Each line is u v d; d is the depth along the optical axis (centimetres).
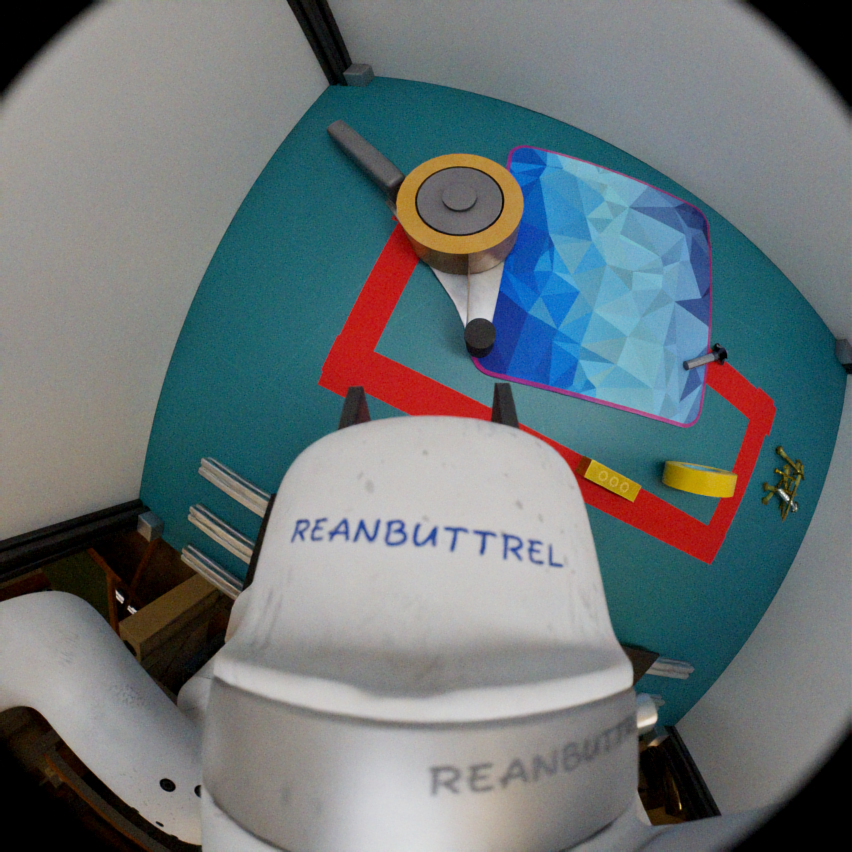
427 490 5.7
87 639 8.6
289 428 34.1
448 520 5.3
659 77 15.0
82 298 19.8
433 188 25.8
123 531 32.5
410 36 22.1
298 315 33.5
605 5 9.9
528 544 5.2
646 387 29.4
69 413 22.7
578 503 6.6
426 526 5.2
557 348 30.3
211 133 22.9
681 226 27.6
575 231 29.4
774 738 11.4
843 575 16.1
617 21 11.1
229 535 33.7
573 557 5.4
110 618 83.2
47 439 20.3
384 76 30.7
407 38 22.6
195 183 25.6
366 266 32.4
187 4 7.7
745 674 24.4
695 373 28.6
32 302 14.4
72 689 6.0
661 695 30.5
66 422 22.6
